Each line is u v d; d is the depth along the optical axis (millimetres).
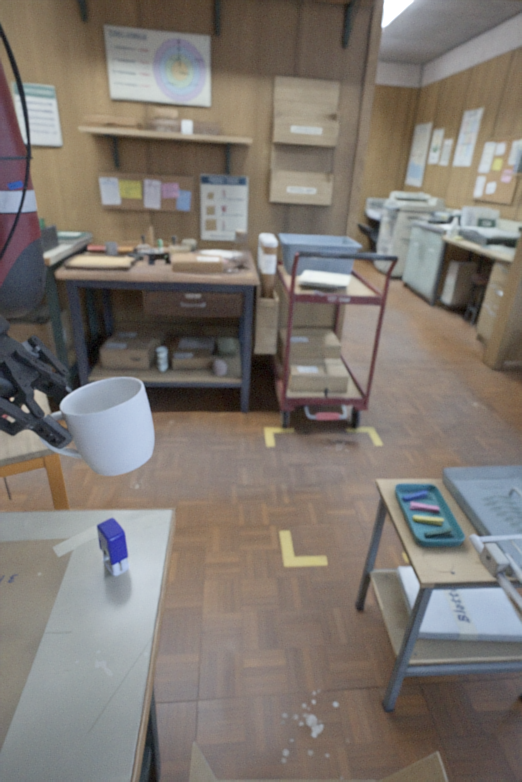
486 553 653
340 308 2945
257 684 1191
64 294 2751
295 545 1644
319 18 2238
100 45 2209
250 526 1720
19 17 2137
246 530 1699
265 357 3072
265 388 2797
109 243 2249
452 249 4568
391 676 1107
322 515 1796
